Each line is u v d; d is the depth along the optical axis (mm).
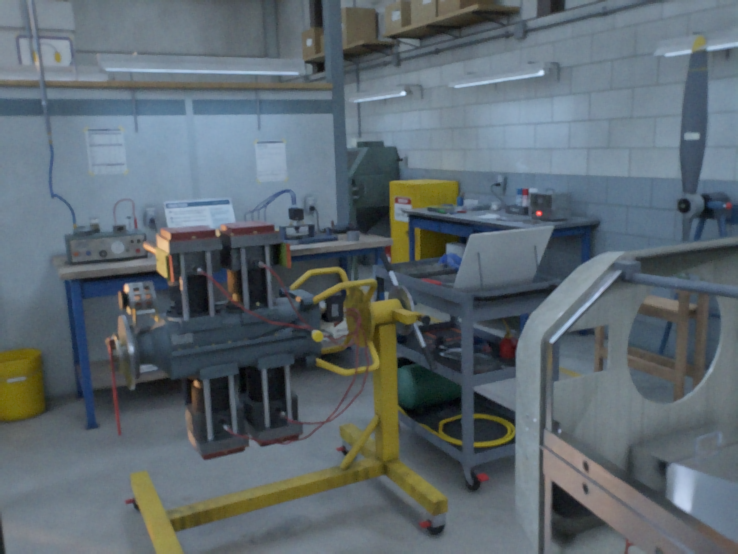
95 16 10102
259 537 2837
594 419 1251
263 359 2665
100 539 2869
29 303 4353
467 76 6028
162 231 2555
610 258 1095
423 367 3672
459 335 3789
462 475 3295
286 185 4975
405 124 7693
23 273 4310
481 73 5851
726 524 1182
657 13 4665
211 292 2542
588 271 1107
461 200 6703
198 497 3174
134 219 4144
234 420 2663
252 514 3012
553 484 1213
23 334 4366
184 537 2858
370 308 2845
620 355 1254
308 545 2769
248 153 4814
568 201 5316
